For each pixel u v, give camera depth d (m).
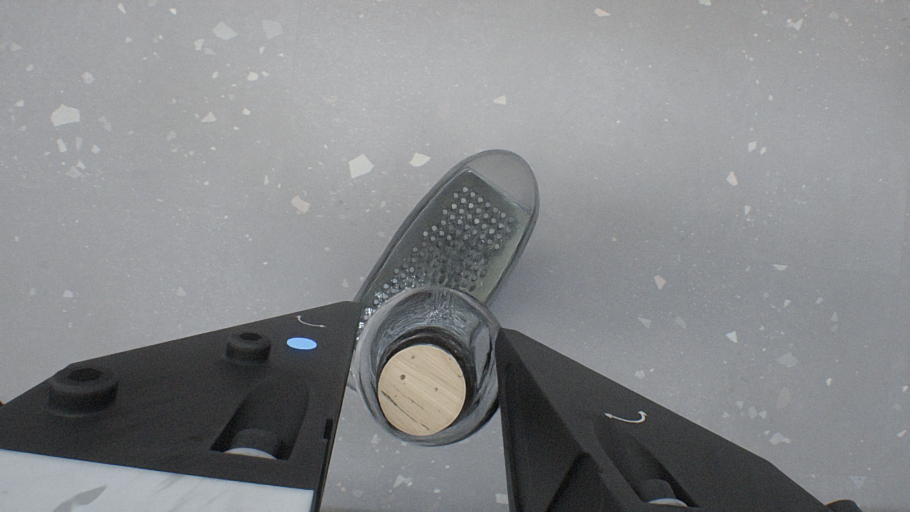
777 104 0.312
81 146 0.289
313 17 0.296
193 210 0.293
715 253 0.310
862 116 0.315
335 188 0.297
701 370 0.310
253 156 0.295
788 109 0.312
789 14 0.312
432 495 0.302
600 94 0.305
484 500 0.303
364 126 0.298
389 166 0.299
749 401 0.312
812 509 0.057
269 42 0.295
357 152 0.298
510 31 0.302
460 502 0.302
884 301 0.316
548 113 0.304
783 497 0.059
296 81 0.296
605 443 0.067
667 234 0.308
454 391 0.081
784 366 0.313
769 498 0.058
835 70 0.314
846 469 0.316
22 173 0.287
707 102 0.309
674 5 0.308
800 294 0.313
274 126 0.295
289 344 0.073
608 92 0.306
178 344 0.065
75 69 0.289
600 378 0.089
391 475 0.300
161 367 0.058
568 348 0.305
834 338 0.315
